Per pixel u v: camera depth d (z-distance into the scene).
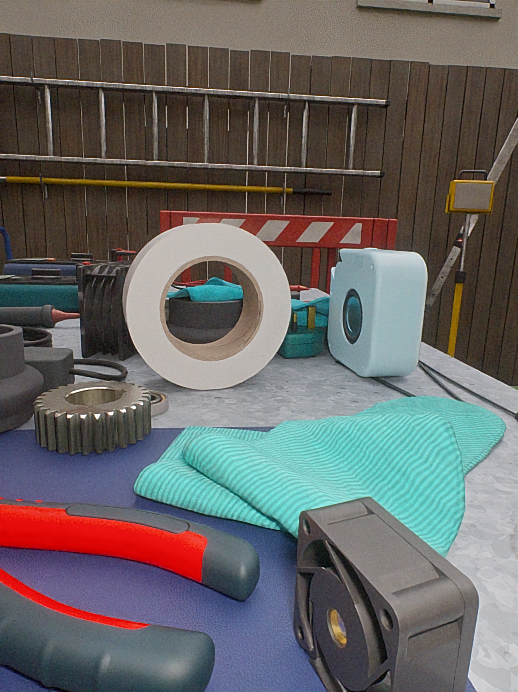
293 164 2.516
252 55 2.376
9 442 0.247
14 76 2.292
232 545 0.148
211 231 0.321
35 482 0.209
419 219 2.650
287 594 0.148
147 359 0.327
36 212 2.440
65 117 2.354
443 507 0.182
